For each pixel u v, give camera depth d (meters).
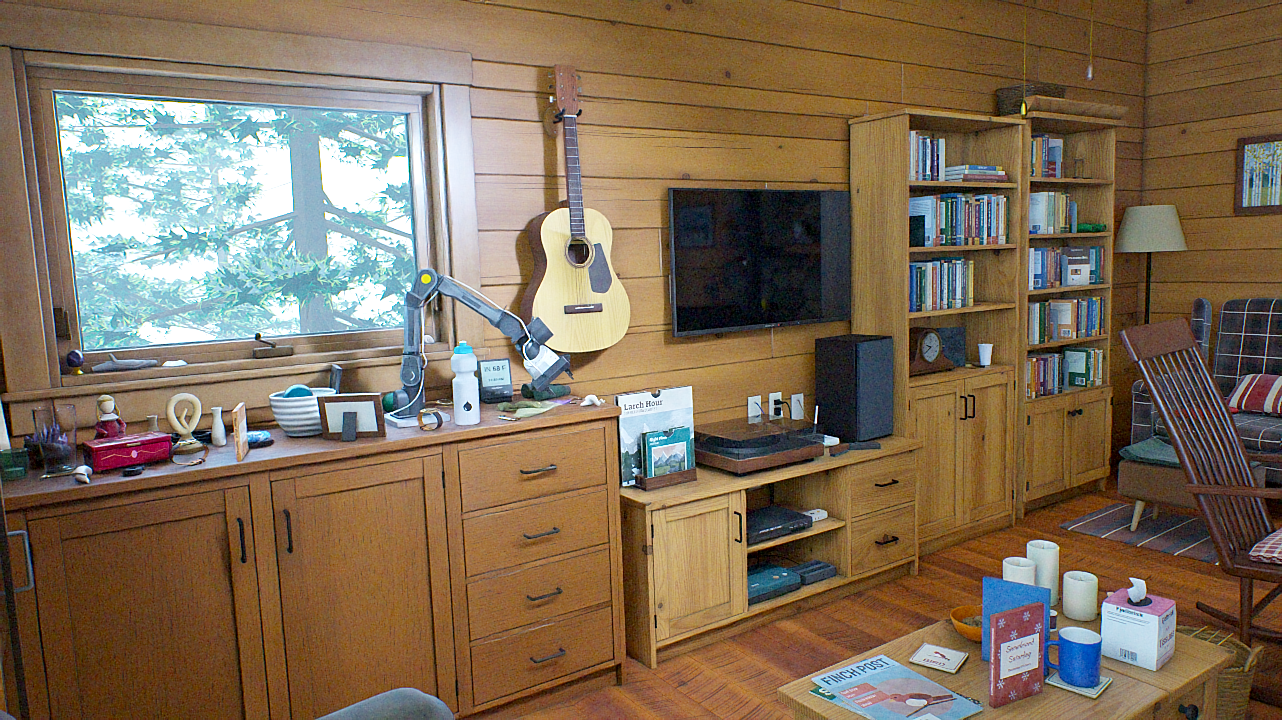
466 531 2.448
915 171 3.690
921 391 3.762
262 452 2.197
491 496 2.483
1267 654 2.854
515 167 2.965
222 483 2.083
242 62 2.446
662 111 3.284
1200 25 4.939
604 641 2.743
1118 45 5.018
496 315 2.544
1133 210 4.880
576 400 2.833
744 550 3.094
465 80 2.816
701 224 3.322
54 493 1.879
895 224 3.658
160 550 2.026
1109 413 4.706
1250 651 2.468
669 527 2.906
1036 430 4.339
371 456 2.280
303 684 2.228
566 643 2.664
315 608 2.237
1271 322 4.660
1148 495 3.970
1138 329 2.796
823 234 3.691
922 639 2.028
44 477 1.988
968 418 3.964
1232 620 3.015
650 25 3.224
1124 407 5.384
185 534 2.053
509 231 2.973
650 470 2.977
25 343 2.222
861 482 3.413
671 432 3.018
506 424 2.472
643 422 3.024
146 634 2.024
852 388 3.528
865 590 3.511
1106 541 3.981
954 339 4.152
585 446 2.646
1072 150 4.745
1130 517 4.293
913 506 3.605
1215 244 4.983
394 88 2.716
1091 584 2.082
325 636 2.257
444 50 2.769
